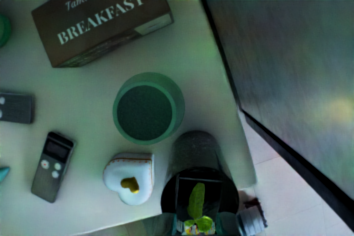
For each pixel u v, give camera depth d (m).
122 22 0.275
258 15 0.497
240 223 0.939
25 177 0.393
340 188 0.364
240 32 0.698
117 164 0.345
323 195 0.444
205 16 0.346
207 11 1.152
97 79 0.364
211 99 0.362
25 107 0.361
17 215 0.405
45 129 0.379
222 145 0.371
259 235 1.360
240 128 0.367
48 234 0.407
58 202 0.396
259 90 0.715
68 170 0.387
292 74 0.433
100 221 0.398
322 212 1.327
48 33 0.280
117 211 0.394
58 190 0.383
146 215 0.393
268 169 1.301
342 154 0.329
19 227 0.409
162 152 0.376
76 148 0.381
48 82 0.368
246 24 0.609
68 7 0.275
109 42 0.296
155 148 0.376
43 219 0.403
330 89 0.314
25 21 0.355
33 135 0.381
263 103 0.718
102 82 0.365
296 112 0.474
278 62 0.484
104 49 0.322
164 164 0.379
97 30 0.278
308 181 0.515
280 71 0.490
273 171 1.301
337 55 0.269
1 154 0.389
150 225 0.872
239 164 0.374
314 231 1.346
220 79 0.357
